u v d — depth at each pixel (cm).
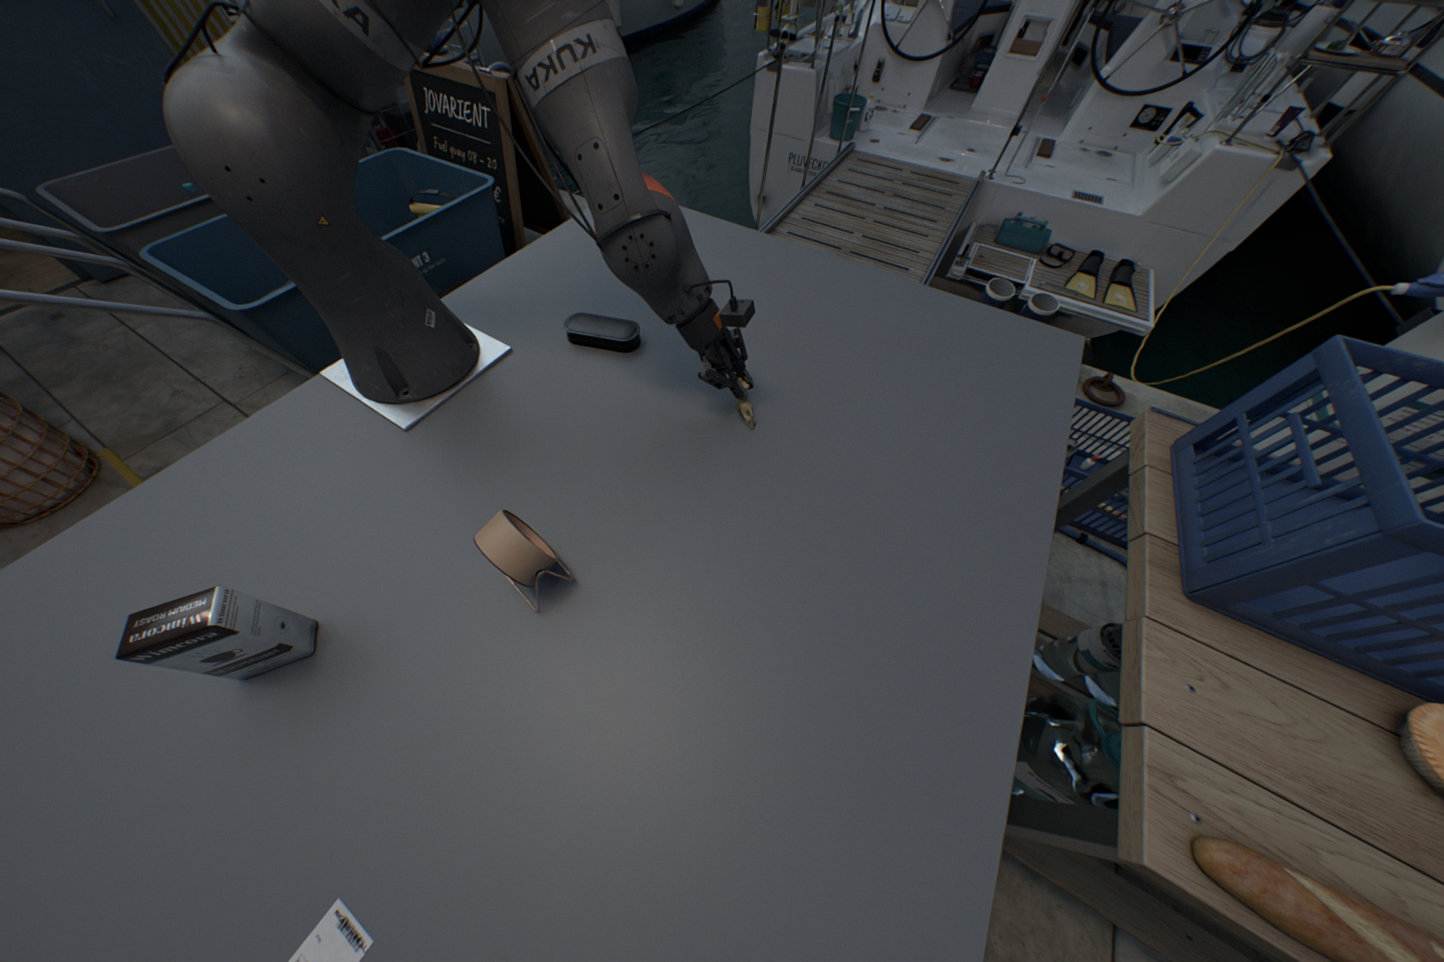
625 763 48.9
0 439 139.6
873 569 62.3
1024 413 79.9
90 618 57.2
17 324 214.5
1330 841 42.2
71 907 41.8
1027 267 304.7
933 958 40.6
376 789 47.3
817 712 52.0
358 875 43.4
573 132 49.5
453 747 49.6
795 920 41.9
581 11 44.8
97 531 64.4
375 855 44.2
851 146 343.8
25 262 245.2
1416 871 41.0
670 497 68.8
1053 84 259.0
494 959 40.2
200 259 137.5
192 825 45.4
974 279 304.8
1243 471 66.4
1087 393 193.0
